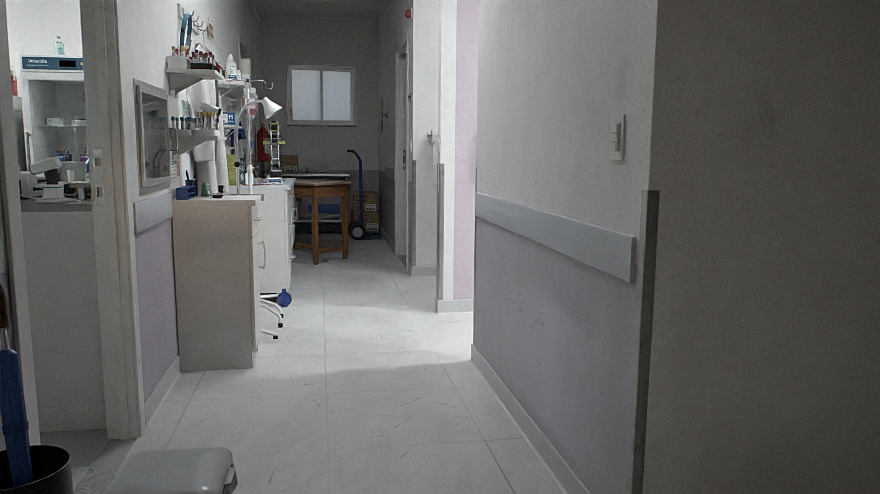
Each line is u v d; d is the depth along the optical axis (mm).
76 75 5067
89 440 2555
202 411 2853
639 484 1745
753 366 1756
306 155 8870
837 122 1697
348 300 4971
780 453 1810
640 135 1667
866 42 1680
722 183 1665
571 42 2110
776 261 1723
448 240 4543
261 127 7444
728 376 1747
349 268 6297
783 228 1713
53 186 2537
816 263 1745
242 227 3310
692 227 1668
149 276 2813
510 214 2780
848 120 1702
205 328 3349
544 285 2407
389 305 4825
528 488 2230
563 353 2227
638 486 1745
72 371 2608
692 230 1669
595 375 1968
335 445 2540
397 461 2415
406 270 6202
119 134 2421
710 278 1697
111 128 2414
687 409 1740
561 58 2200
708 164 1651
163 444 2530
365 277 5865
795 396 1792
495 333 3100
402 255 7094
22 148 5255
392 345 3843
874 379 1830
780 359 1768
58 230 2526
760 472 1808
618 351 1812
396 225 7068
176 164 3380
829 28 1657
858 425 1843
